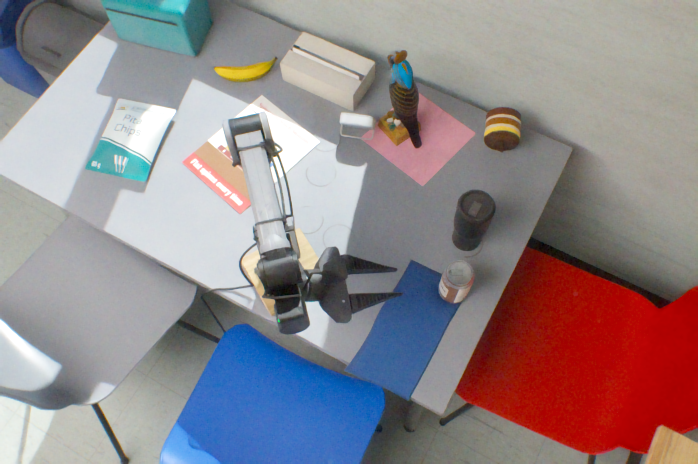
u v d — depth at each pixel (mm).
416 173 1660
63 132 1736
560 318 1796
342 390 1721
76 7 2582
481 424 2122
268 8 1953
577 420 1675
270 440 1685
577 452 2080
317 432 1682
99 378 1744
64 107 1769
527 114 1761
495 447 2092
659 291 2157
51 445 2125
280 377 1744
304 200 1636
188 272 1563
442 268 1552
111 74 1812
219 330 2272
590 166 1808
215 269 1564
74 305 1848
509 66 1645
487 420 2127
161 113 1720
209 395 1715
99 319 1828
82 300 1853
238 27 1871
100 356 1777
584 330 1783
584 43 1468
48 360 1777
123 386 2199
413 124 1631
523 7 1470
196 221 1619
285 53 1829
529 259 1846
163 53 1838
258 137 1232
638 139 1630
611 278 2236
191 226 1613
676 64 1390
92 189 1662
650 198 1793
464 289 1420
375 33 1800
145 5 1692
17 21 2330
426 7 1621
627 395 1688
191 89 1785
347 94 1688
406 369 1452
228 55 1830
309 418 1699
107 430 1915
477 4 1531
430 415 2137
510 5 1484
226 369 1741
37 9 2252
